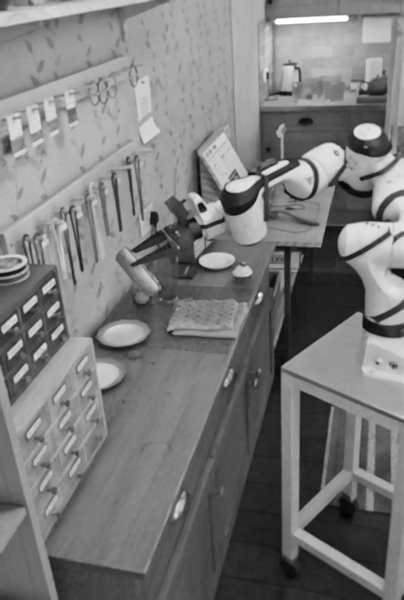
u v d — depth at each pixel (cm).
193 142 289.5
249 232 162.8
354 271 407.6
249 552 216.5
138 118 220.9
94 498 133.4
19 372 120.1
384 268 154.3
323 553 189.0
